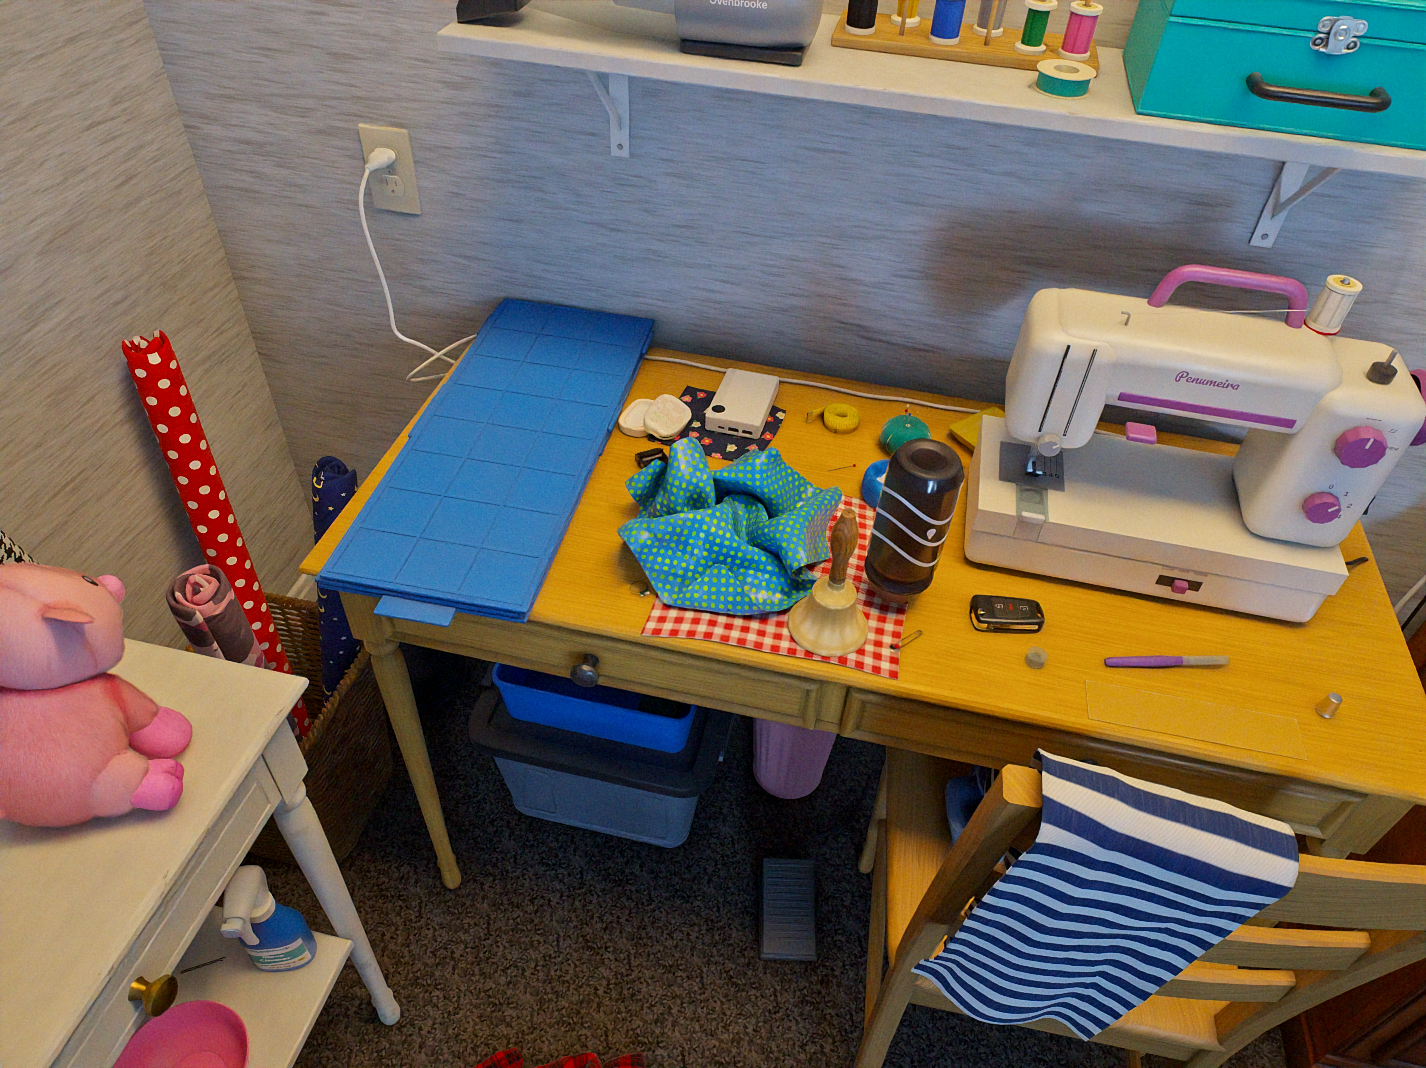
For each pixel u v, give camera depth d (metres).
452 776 1.727
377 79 1.224
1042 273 1.201
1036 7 0.923
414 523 1.058
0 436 1.140
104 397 1.283
